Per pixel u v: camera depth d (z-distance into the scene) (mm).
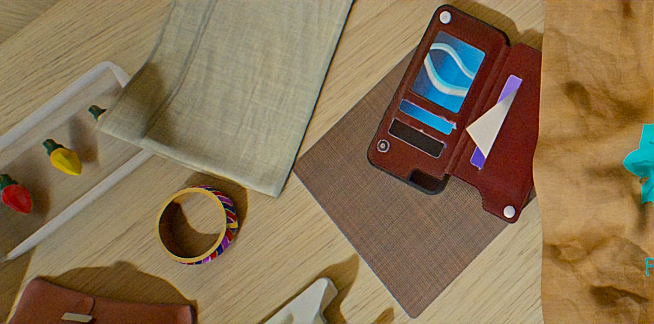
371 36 544
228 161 524
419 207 522
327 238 521
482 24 532
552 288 497
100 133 534
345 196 524
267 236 521
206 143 526
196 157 519
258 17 542
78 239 522
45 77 541
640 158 516
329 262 518
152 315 500
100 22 547
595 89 520
